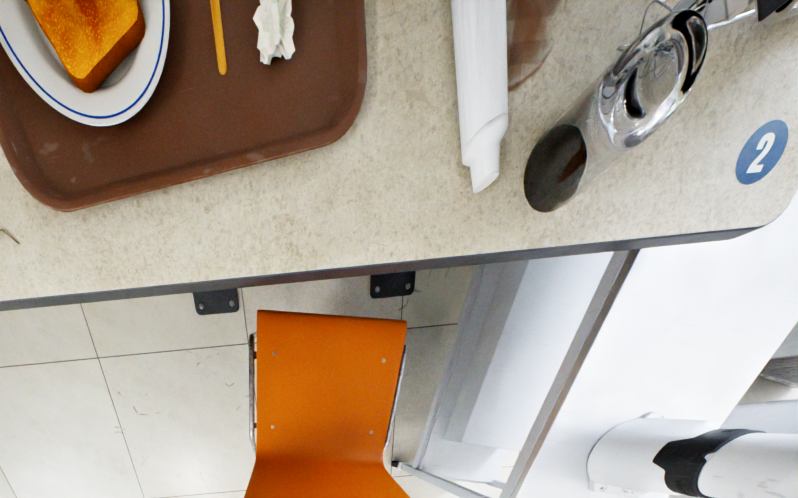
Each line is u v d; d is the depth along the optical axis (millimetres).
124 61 252
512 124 281
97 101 255
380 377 638
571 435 502
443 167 293
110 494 1202
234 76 261
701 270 407
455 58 255
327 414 673
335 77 263
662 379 467
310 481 593
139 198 296
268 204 301
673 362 456
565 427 496
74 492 1194
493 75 241
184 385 1033
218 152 281
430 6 250
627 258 409
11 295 328
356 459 704
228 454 1144
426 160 290
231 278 327
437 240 317
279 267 323
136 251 314
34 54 243
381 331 599
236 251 316
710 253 399
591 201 307
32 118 269
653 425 460
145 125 273
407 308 953
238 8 246
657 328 436
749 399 1107
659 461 428
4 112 261
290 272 326
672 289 415
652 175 299
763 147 292
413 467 990
